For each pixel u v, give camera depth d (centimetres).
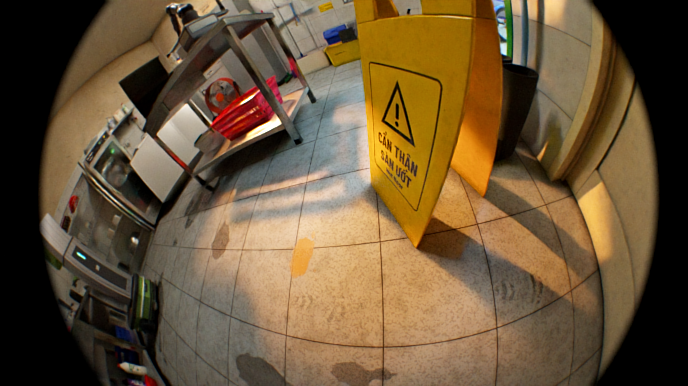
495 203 43.4
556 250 26.3
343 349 36.3
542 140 37.2
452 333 30.1
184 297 63.9
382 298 41.8
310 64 195.9
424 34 15.4
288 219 68.3
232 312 51.6
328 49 163.2
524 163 44.8
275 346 40.6
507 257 34.1
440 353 28.2
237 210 84.9
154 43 108.8
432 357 28.3
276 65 209.5
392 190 47.6
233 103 113.2
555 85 21.2
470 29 9.8
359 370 31.5
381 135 40.8
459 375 22.4
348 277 48.1
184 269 76.7
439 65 16.6
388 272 45.3
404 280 42.6
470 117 28.8
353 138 83.1
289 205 72.5
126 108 99.3
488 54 13.9
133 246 107.1
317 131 98.9
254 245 67.0
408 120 28.5
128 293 45.4
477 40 13.5
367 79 34.7
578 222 24.3
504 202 42.2
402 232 50.4
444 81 17.3
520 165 45.3
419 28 15.4
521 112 32.0
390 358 31.6
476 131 30.0
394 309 39.1
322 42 205.4
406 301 39.2
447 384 22.0
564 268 22.1
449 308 34.1
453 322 31.7
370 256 49.7
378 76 30.3
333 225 59.9
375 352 33.7
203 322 51.7
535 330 18.9
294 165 87.3
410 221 43.7
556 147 30.4
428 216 34.5
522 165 44.9
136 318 41.1
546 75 23.2
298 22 169.3
